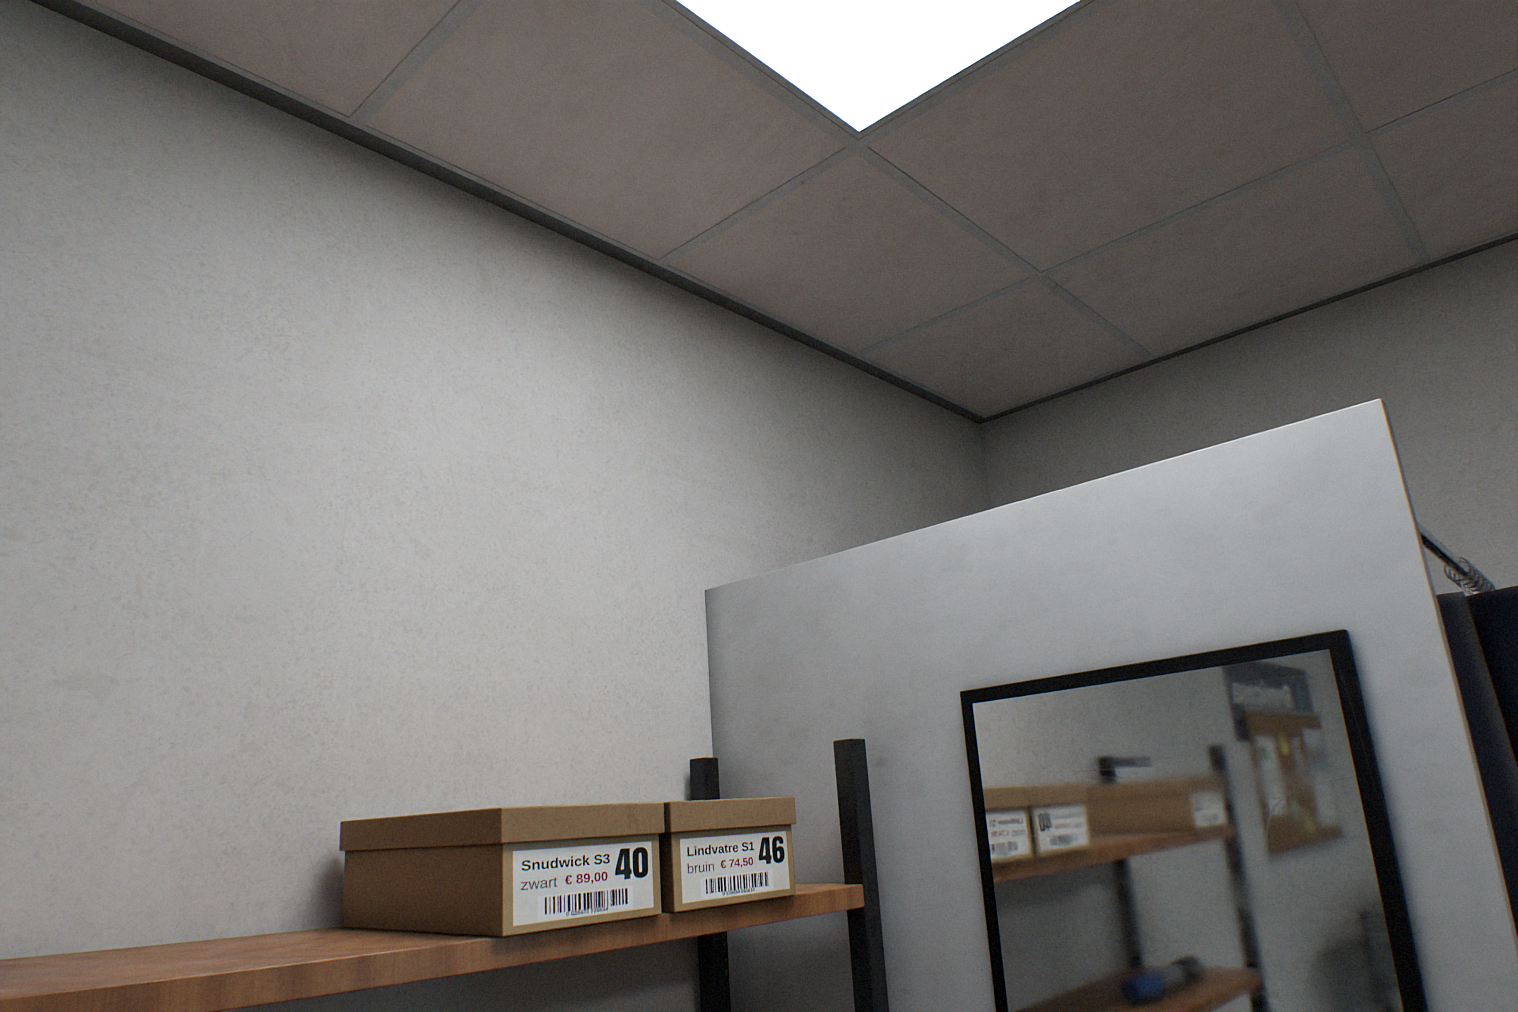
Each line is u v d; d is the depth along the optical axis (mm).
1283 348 2248
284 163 1395
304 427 1324
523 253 1689
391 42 1303
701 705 1733
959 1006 1328
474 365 1556
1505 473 1912
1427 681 1032
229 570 1206
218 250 1293
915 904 1402
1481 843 973
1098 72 1445
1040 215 1797
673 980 1542
